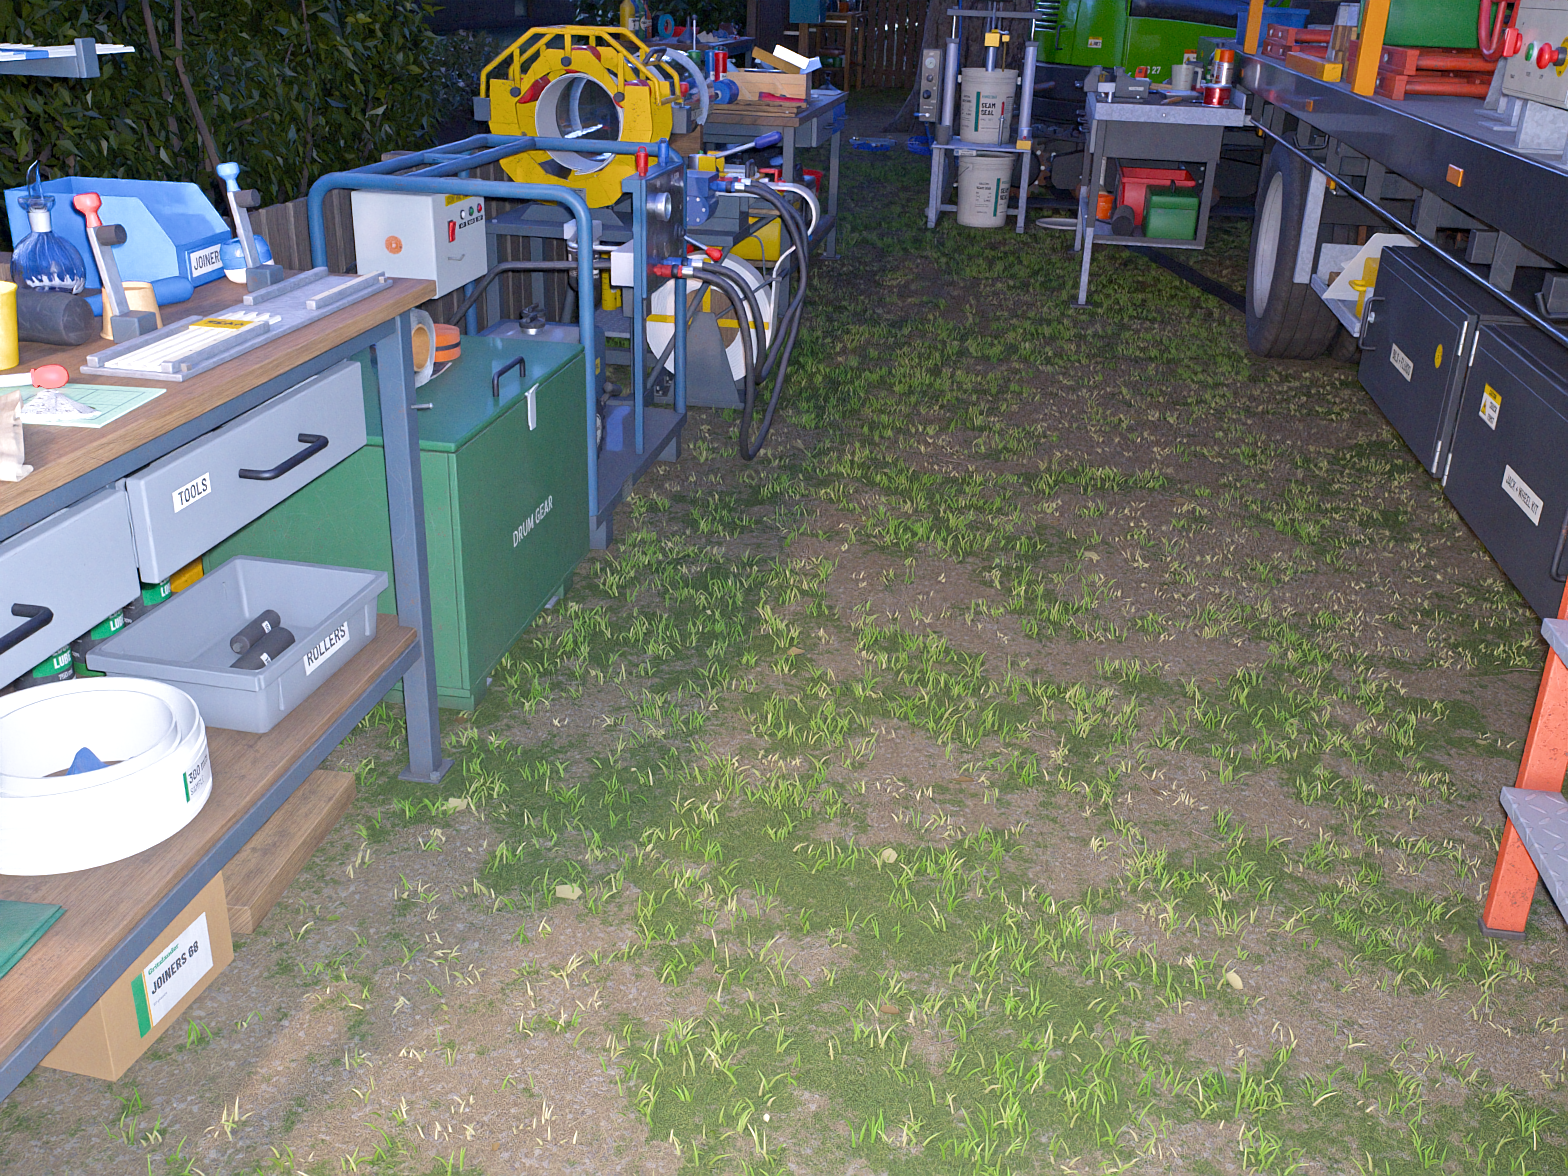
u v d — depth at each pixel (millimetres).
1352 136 3569
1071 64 8142
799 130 5675
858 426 4222
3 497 1225
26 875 1601
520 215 4301
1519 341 2548
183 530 1525
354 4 5847
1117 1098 1706
